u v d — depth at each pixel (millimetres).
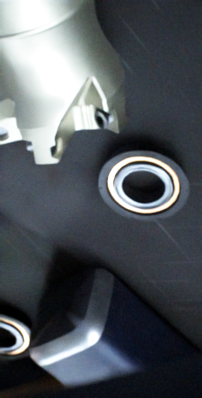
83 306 316
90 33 231
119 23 259
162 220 314
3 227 329
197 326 353
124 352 316
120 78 242
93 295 318
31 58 224
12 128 254
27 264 342
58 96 230
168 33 259
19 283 351
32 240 332
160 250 325
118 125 245
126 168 289
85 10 225
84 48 230
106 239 325
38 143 238
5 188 315
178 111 279
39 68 226
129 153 285
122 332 318
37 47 221
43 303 340
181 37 259
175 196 297
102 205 313
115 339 314
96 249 330
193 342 361
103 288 322
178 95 274
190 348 353
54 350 316
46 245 333
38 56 223
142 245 325
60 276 344
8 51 222
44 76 227
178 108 278
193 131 284
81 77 231
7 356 377
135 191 304
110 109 240
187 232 316
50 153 240
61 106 231
